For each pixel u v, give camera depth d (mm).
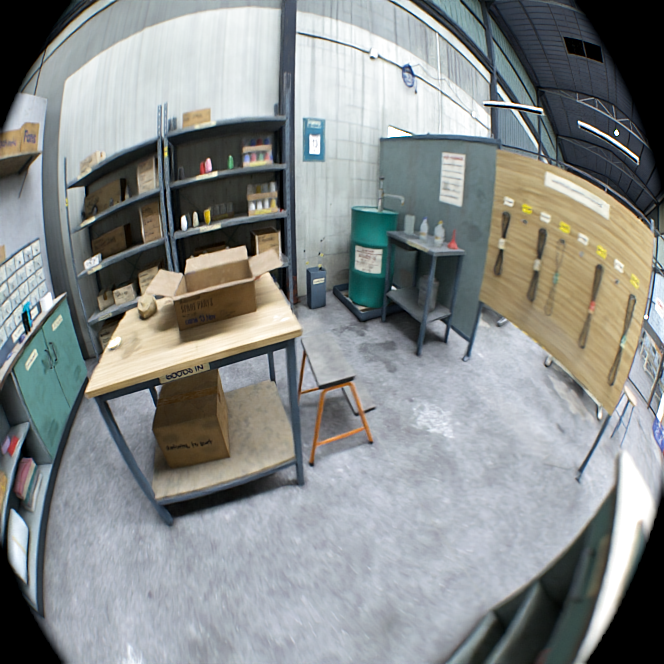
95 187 1380
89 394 508
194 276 981
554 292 1103
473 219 1754
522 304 1415
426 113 2786
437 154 1938
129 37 812
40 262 858
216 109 1795
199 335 784
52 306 981
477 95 2974
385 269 2579
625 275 418
